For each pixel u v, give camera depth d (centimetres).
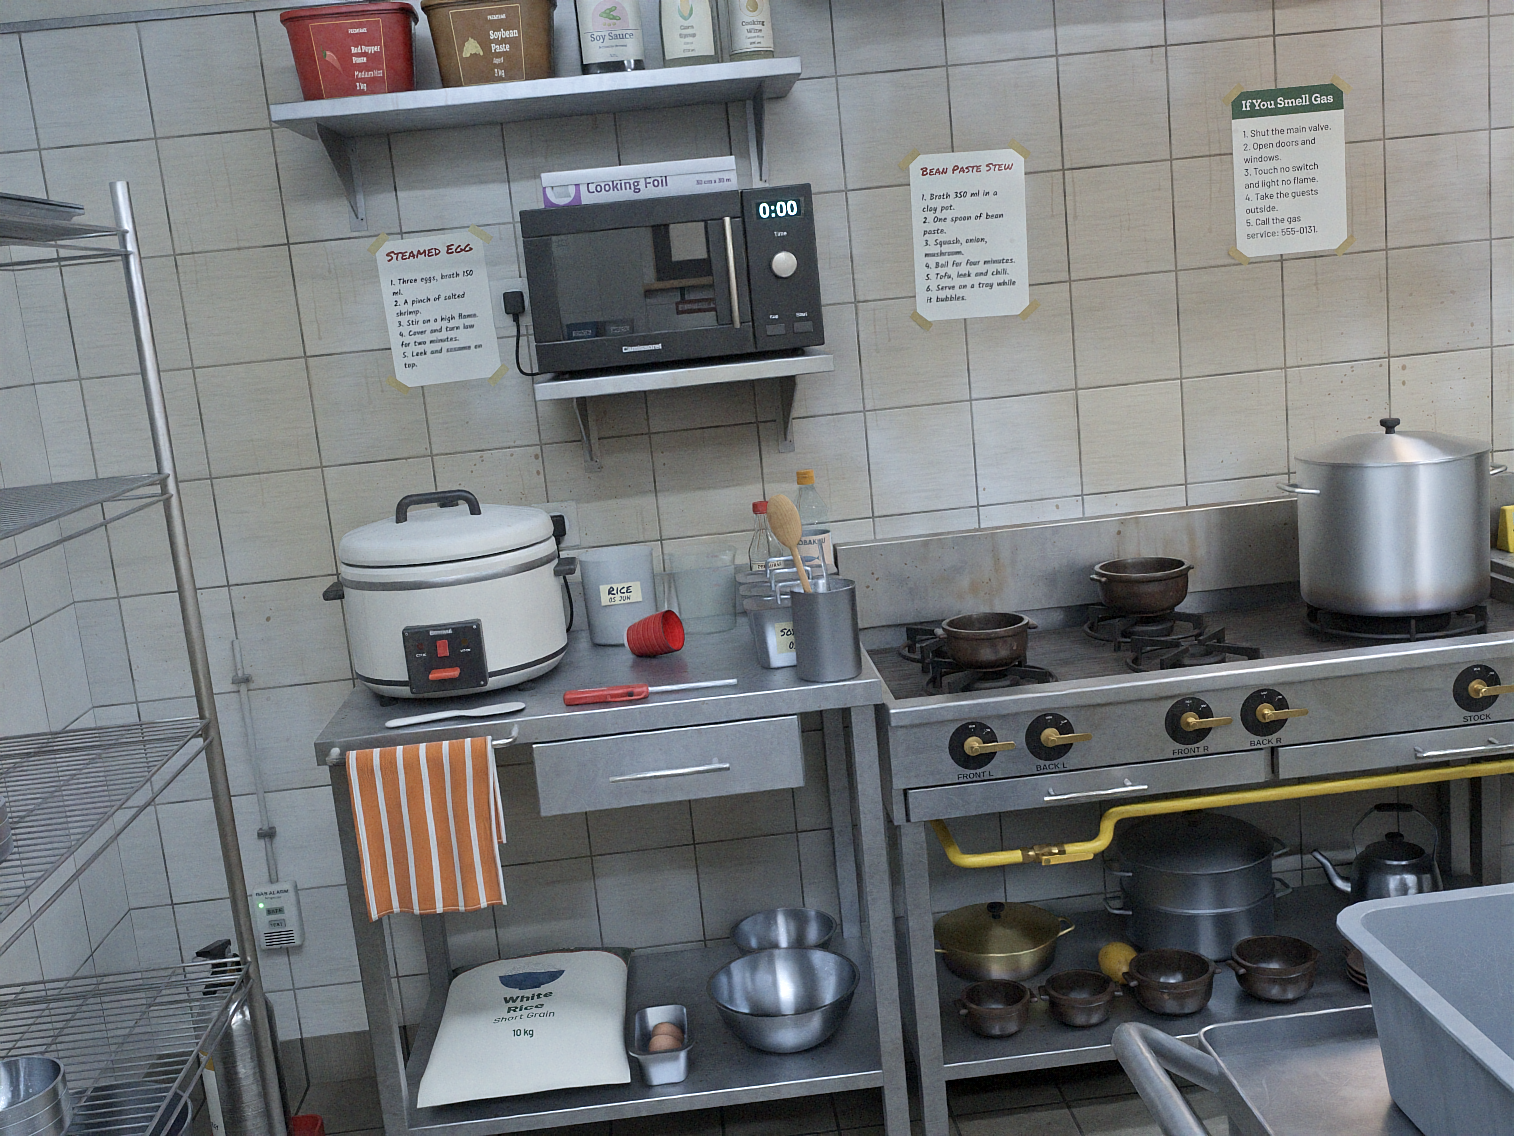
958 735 235.9
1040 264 281.9
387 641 239.2
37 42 263.7
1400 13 278.2
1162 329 285.5
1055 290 282.9
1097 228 281.4
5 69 264.2
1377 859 284.3
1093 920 297.3
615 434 282.2
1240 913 272.5
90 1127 215.0
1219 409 288.9
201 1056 262.2
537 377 279.4
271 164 269.8
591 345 242.8
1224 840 276.6
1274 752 242.0
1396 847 285.6
